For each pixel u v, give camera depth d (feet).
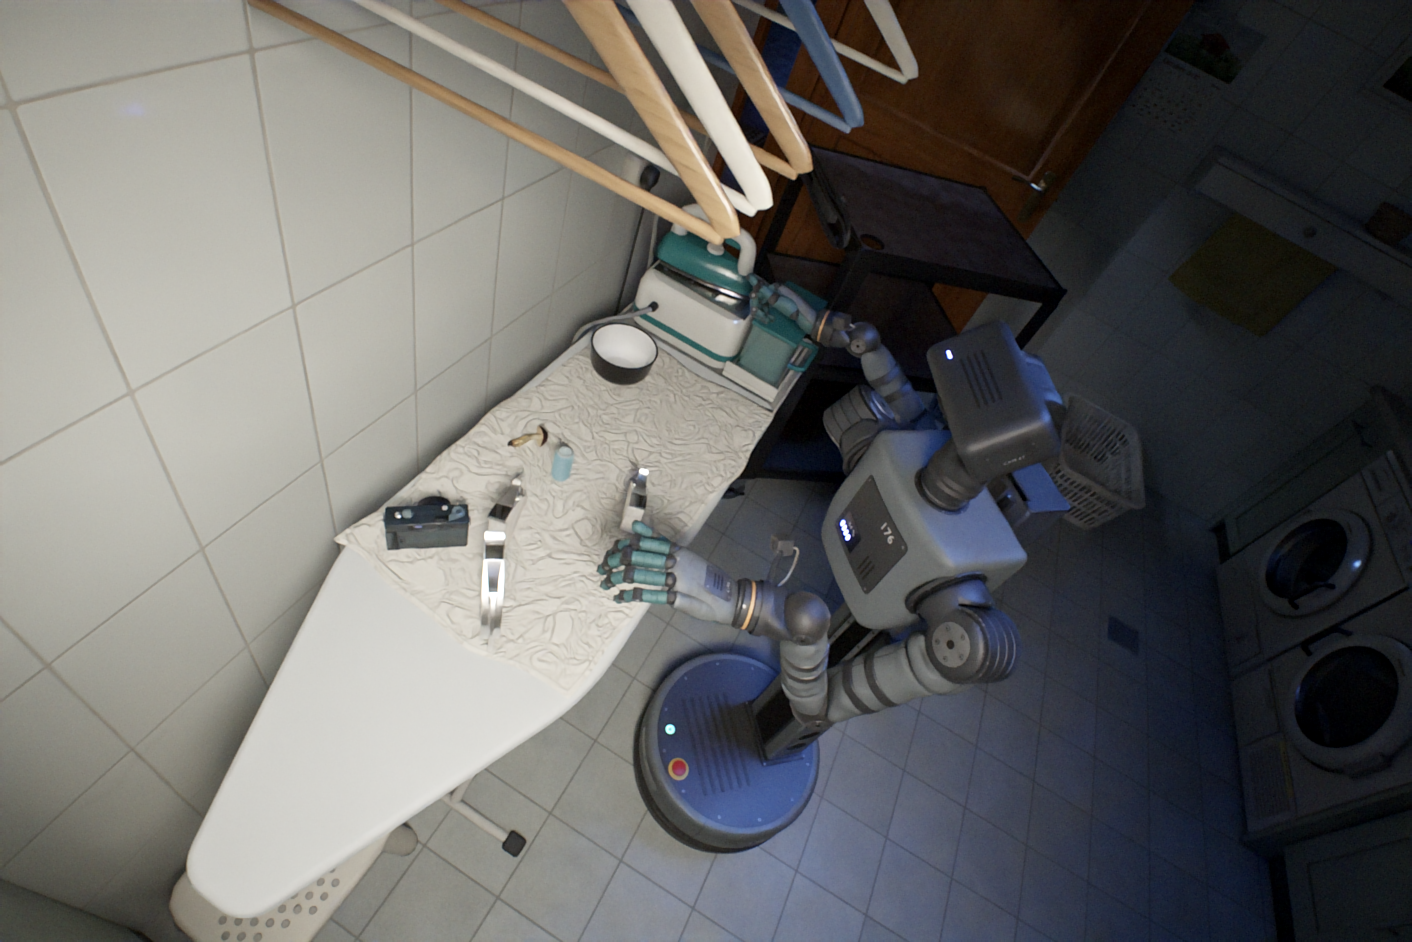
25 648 2.298
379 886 4.603
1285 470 9.355
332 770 2.503
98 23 1.571
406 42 2.457
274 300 2.546
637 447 4.019
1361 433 8.388
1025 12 7.244
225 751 3.917
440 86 1.544
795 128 1.754
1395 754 5.904
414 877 4.698
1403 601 6.610
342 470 3.549
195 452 2.576
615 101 4.080
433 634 2.953
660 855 5.260
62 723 2.631
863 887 5.533
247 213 2.242
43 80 1.531
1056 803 6.544
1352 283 7.910
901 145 8.602
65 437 2.055
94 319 1.952
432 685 2.813
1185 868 6.471
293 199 2.382
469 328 3.965
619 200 4.898
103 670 2.700
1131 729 7.401
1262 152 7.590
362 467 3.709
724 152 1.562
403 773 2.569
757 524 7.762
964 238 6.213
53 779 2.733
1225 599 9.123
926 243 5.888
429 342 3.664
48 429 1.991
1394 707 5.986
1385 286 7.366
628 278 5.928
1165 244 8.582
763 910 5.212
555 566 3.346
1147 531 9.856
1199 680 8.195
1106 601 8.625
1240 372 9.054
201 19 1.782
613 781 5.518
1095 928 5.841
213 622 3.210
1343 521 7.696
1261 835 6.642
